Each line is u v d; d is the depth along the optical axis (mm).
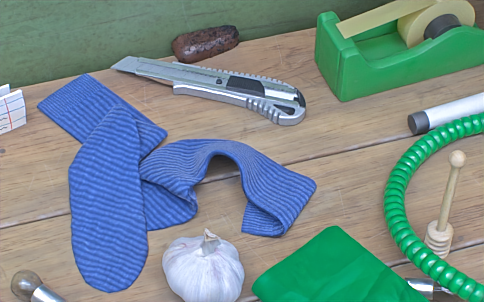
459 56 1037
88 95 1021
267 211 923
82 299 887
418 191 962
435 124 998
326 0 1084
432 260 868
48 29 1009
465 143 997
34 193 953
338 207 949
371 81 1017
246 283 899
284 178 959
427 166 980
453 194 871
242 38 1087
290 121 1001
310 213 945
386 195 932
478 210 950
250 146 984
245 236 929
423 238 930
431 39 1018
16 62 1025
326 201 953
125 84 1035
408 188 964
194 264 856
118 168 954
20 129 998
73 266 906
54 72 1047
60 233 927
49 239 923
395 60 1014
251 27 1080
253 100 1012
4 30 995
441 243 902
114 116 982
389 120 1013
